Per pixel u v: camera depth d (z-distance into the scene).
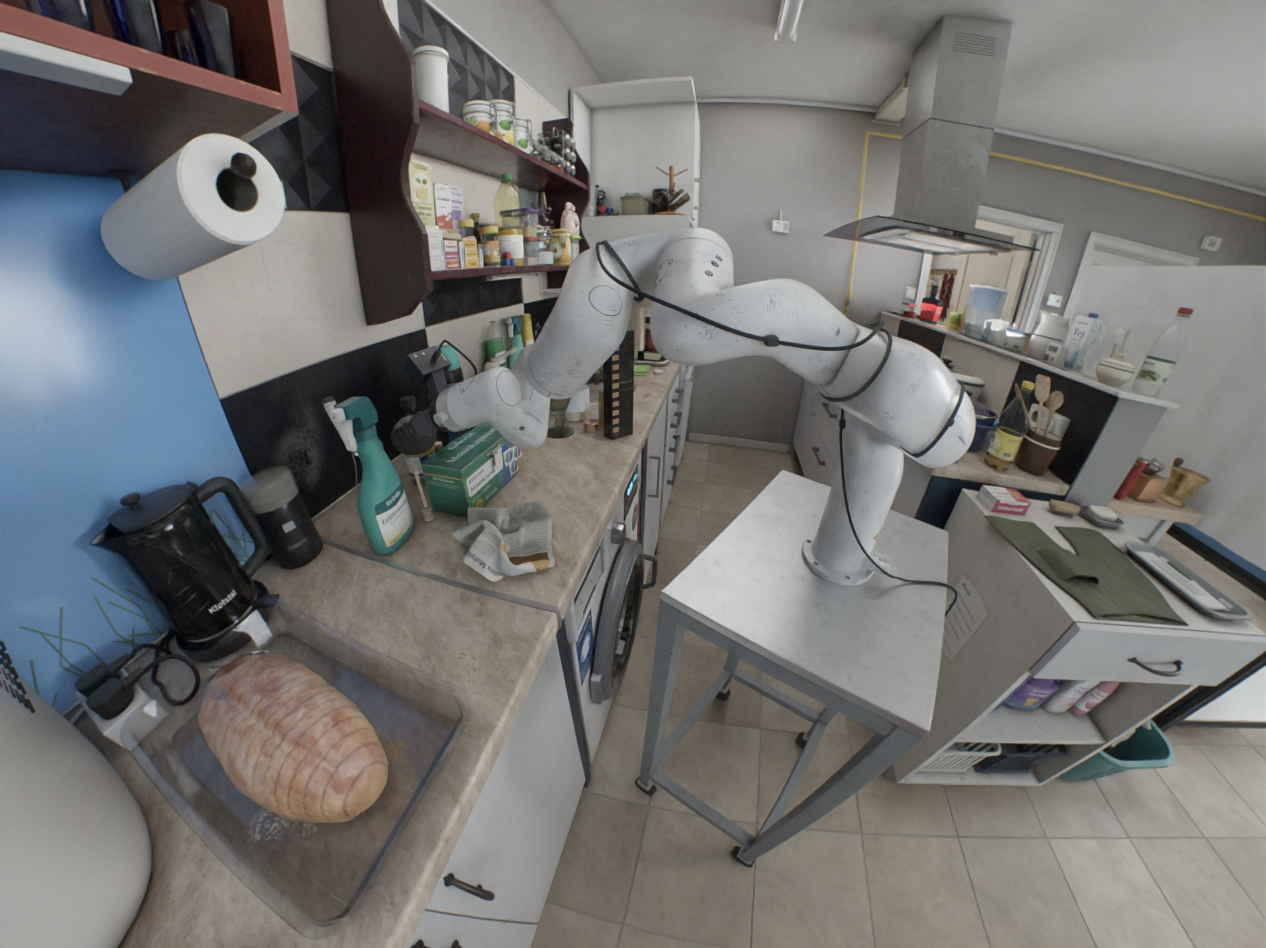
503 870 0.426
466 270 0.786
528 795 0.512
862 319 2.390
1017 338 1.081
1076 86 0.966
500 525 0.631
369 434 0.543
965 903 0.601
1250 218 1.131
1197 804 0.602
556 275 1.586
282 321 0.551
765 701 1.254
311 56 0.429
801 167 2.005
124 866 0.154
